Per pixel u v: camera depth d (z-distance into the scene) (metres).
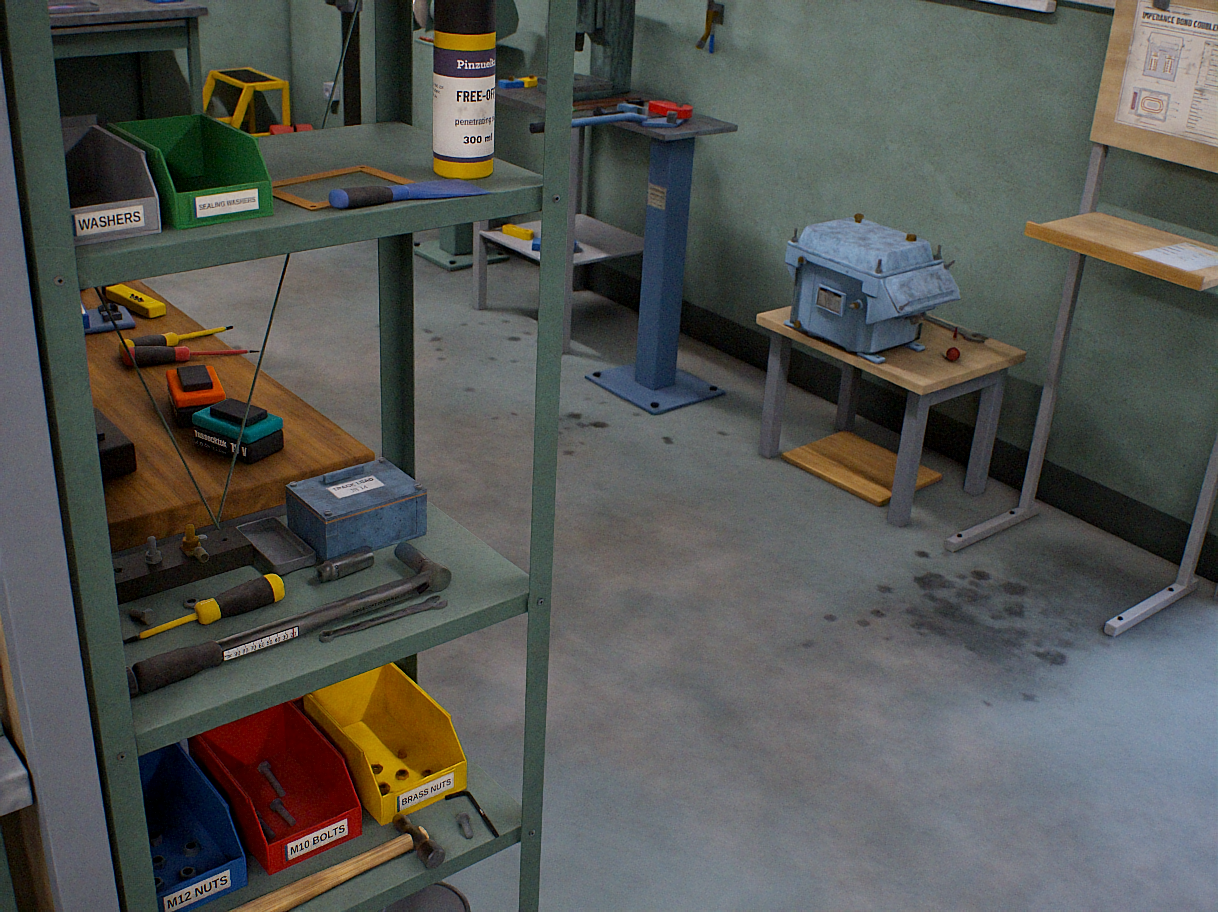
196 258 1.252
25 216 1.145
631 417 4.334
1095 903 2.473
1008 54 3.675
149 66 6.513
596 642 3.174
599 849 2.547
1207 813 2.716
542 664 1.760
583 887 2.455
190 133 1.400
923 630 3.289
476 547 1.796
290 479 1.914
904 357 3.690
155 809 1.850
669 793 2.703
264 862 1.755
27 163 1.116
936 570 3.554
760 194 4.551
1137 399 3.619
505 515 3.707
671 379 4.538
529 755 1.813
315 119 6.903
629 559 3.528
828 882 2.496
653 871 2.501
